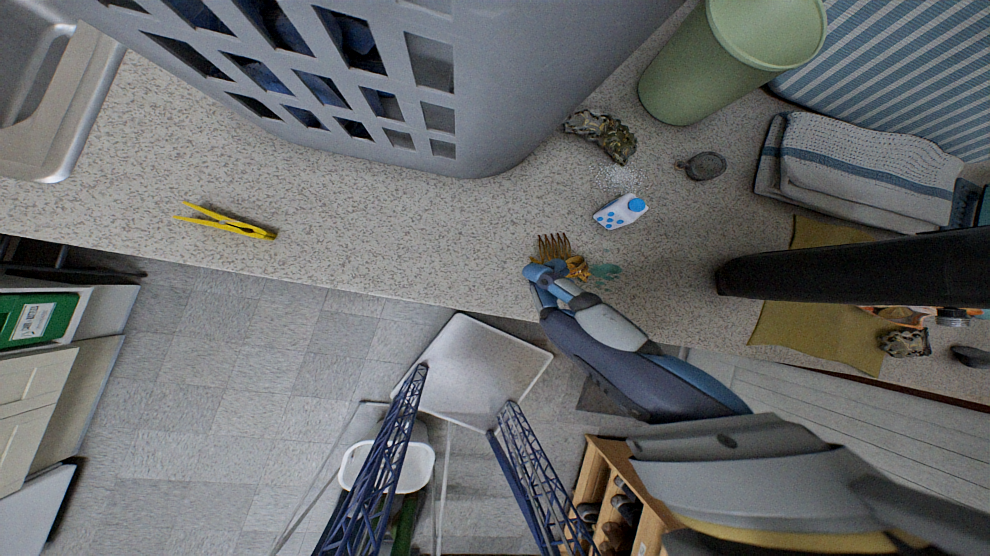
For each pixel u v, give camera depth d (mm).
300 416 1004
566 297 118
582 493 1140
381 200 199
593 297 110
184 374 943
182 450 938
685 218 244
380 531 306
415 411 593
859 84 236
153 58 110
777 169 252
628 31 77
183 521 935
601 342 98
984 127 254
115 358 908
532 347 976
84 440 891
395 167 201
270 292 994
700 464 59
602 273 228
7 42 280
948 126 258
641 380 82
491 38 74
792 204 266
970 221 293
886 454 687
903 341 271
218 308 964
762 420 65
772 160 253
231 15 80
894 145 252
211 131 181
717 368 1141
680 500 60
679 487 61
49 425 797
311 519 1005
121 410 910
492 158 165
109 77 170
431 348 913
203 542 944
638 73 238
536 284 149
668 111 226
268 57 97
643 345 91
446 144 204
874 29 202
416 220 203
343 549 271
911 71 223
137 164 173
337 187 194
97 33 169
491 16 67
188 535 937
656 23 80
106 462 900
